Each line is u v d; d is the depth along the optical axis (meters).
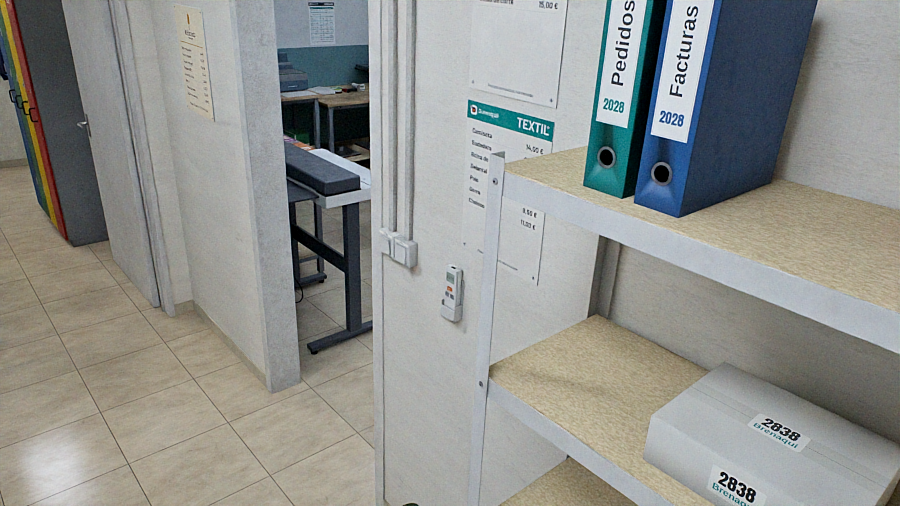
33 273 4.373
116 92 3.465
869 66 0.958
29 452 2.839
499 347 1.795
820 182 1.050
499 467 1.937
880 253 0.799
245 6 2.549
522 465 1.847
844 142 1.009
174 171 3.659
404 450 2.371
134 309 4.005
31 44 4.184
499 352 1.801
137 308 4.018
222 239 3.323
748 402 1.039
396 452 2.424
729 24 0.791
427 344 2.075
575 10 1.330
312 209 5.744
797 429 0.983
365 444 2.993
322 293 4.317
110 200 4.210
